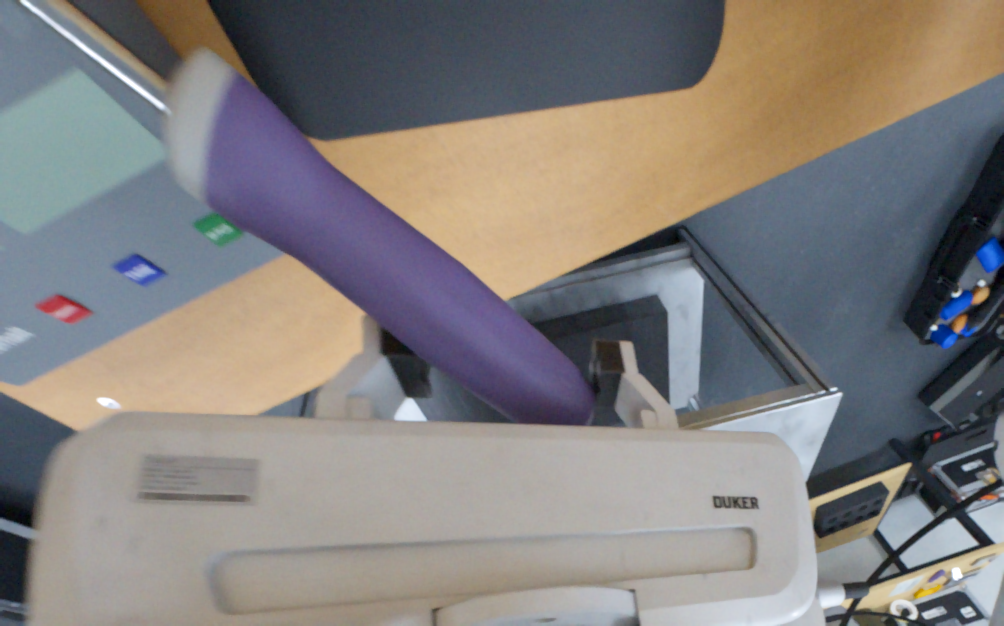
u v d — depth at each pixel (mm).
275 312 293
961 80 283
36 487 1112
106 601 72
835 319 1318
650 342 988
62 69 160
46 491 76
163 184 199
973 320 1251
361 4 199
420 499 96
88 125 174
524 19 215
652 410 133
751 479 126
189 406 331
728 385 1431
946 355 1583
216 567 84
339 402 105
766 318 738
